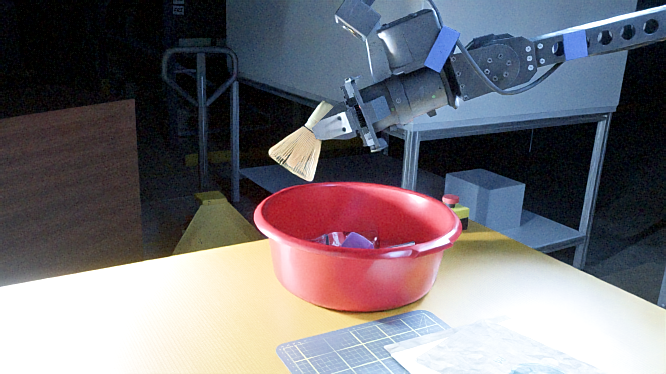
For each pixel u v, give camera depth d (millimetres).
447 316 1070
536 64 708
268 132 5927
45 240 1948
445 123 2437
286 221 1264
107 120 2067
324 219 1331
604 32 741
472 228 1489
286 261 1074
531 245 3010
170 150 5374
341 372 894
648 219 4159
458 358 935
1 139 1759
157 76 6843
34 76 9271
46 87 2300
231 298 1100
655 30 742
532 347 978
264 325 1015
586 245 3235
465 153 5744
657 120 7880
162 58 2694
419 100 721
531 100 2661
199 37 5178
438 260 1103
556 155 5818
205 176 2947
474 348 964
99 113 2033
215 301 1087
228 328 1002
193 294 1108
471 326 1031
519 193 3176
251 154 5219
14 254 1864
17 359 895
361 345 965
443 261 1294
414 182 2451
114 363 896
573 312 1103
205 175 2945
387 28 700
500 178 3261
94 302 1065
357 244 1087
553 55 719
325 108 746
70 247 2035
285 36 3130
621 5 2805
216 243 2841
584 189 4777
